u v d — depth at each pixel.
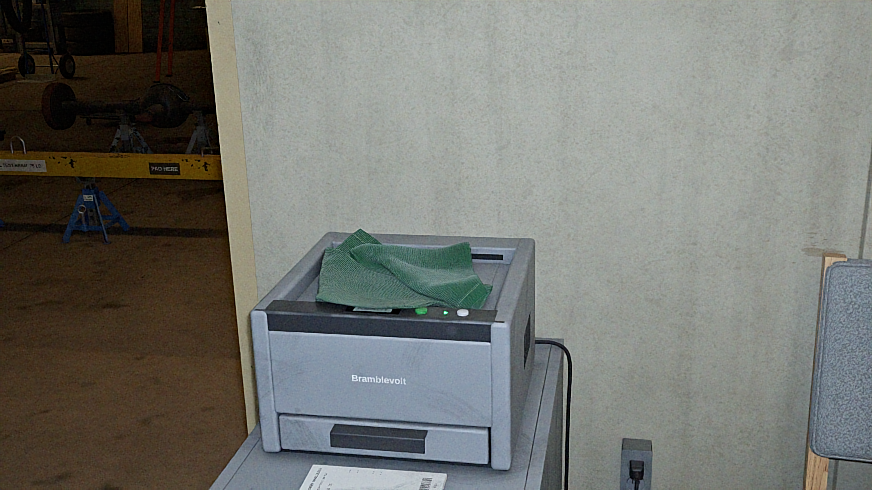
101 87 9.691
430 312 1.376
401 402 1.401
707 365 1.834
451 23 1.722
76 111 6.473
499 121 1.761
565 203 1.786
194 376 3.376
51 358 3.552
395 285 1.537
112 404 3.194
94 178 4.830
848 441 1.681
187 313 3.932
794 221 1.719
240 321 1.989
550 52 1.705
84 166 4.795
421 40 1.741
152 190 5.808
